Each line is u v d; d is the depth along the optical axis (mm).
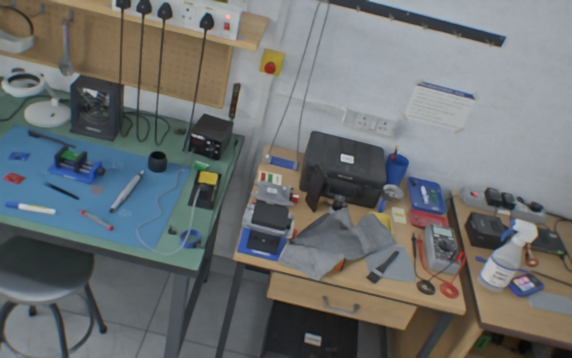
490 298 1556
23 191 1483
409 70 1750
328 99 1848
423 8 1629
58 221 1421
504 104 1777
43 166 1585
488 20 1625
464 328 1618
